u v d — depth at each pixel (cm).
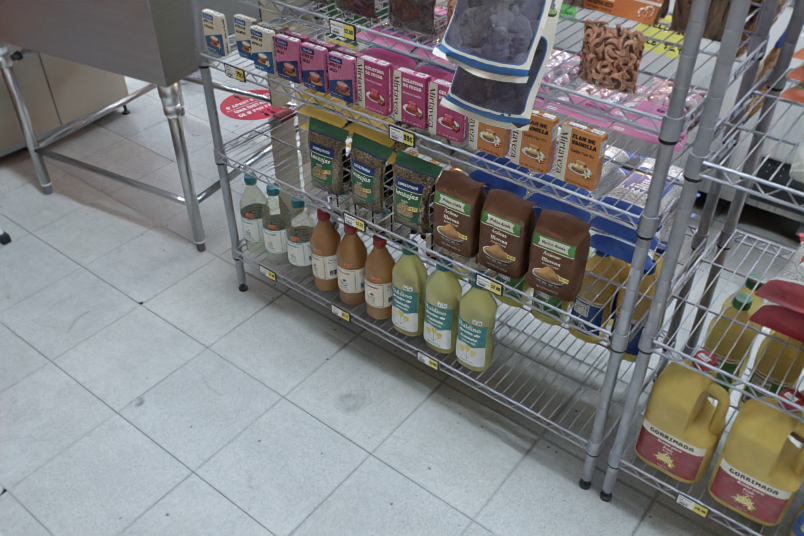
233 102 338.7
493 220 157.3
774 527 172.3
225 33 181.8
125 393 203.5
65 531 171.1
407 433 193.1
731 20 106.9
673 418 153.3
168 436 192.2
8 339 219.7
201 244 250.0
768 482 146.2
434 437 192.1
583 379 207.8
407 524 172.7
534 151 141.2
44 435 192.4
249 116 328.2
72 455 187.5
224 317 227.3
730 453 149.1
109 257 250.1
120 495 178.5
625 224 134.7
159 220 266.8
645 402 179.4
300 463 185.8
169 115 219.4
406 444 190.4
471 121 147.0
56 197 278.2
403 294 188.0
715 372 150.7
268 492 179.3
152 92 346.6
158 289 237.4
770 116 152.8
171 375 208.7
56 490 179.6
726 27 108.1
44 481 181.5
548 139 138.0
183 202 241.4
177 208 272.7
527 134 140.2
